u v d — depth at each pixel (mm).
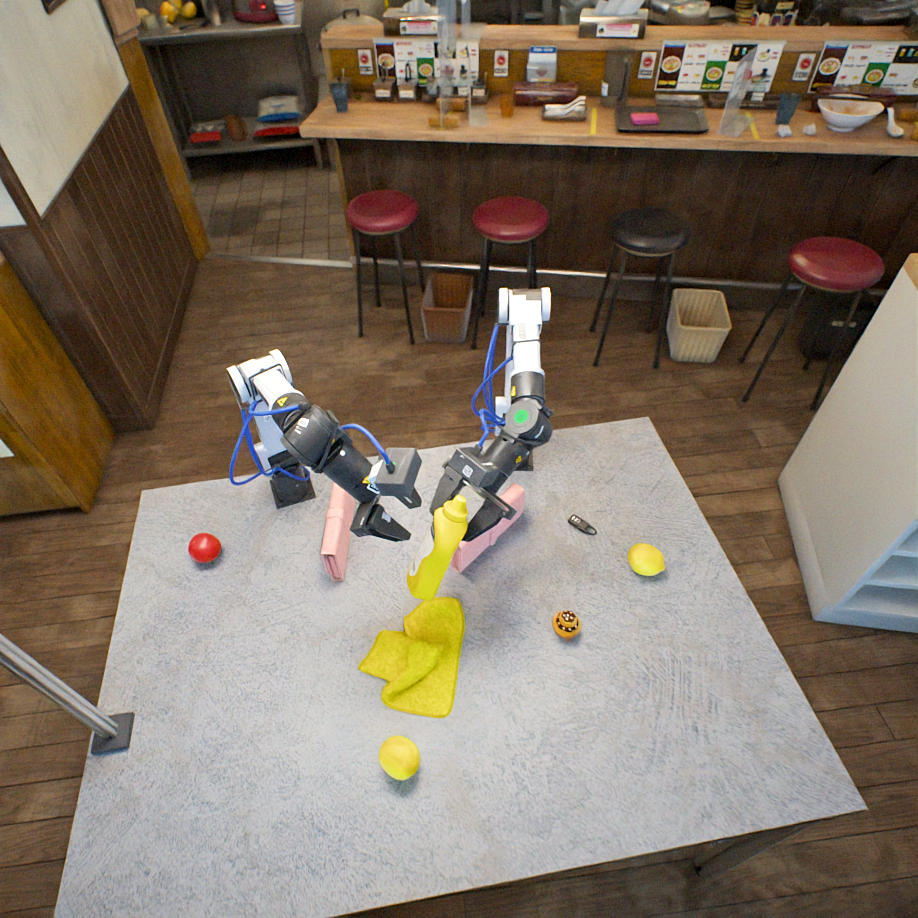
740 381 2672
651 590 1189
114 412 2530
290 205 3938
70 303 2143
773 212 2669
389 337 2977
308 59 4196
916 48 2209
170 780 996
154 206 2942
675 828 925
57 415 2182
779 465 2352
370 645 1137
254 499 1378
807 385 2639
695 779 968
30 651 1962
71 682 1889
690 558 1233
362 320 2924
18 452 2025
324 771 996
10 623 2032
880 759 1659
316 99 4389
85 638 1985
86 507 2303
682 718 1030
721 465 2362
